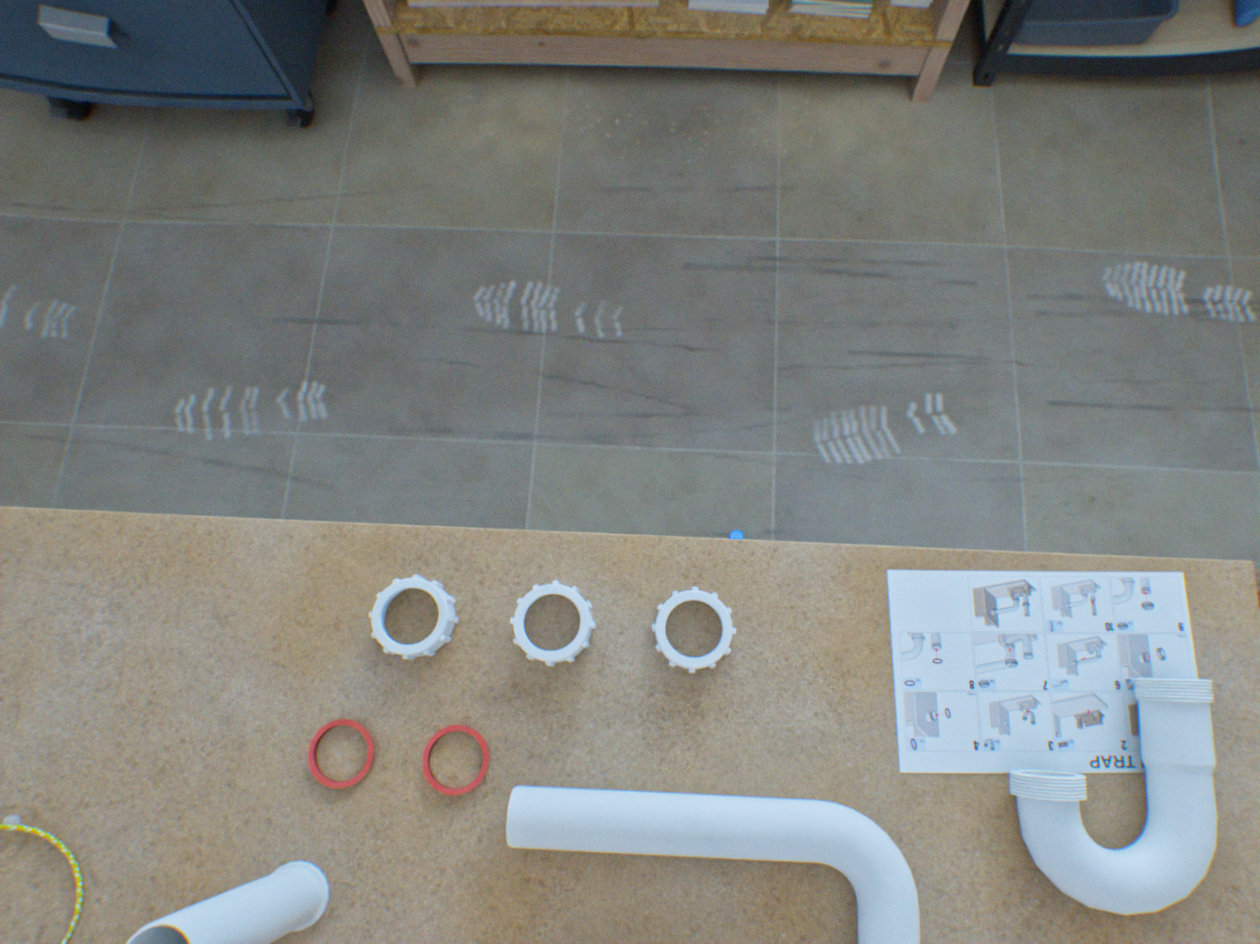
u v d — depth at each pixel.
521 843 0.512
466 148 1.692
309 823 0.546
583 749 0.555
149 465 1.526
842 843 0.502
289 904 0.486
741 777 0.549
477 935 0.527
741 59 1.628
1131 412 1.515
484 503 1.494
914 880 0.530
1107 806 0.539
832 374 1.546
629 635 0.574
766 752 0.552
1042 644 0.567
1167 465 1.487
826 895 0.529
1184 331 1.555
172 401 1.559
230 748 0.560
